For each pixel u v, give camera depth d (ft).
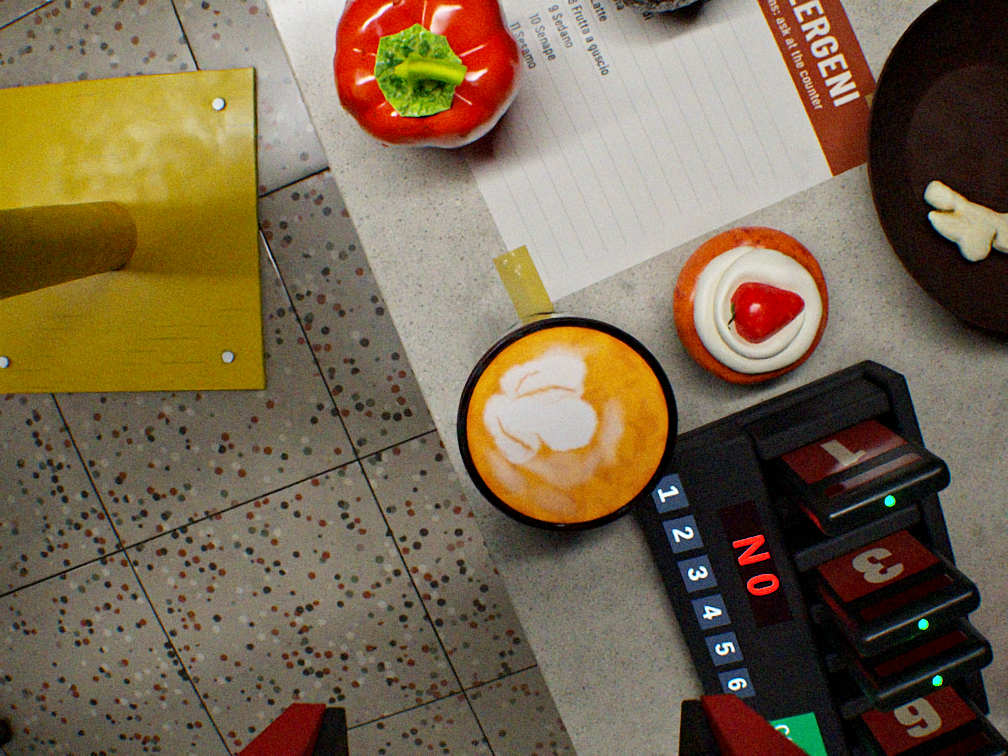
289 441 4.978
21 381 4.861
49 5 4.567
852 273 1.743
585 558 1.828
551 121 1.688
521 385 1.323
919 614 1.423
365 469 5.010
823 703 1.736
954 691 1.673
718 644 1.753
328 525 5.057
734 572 1.713
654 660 1.867
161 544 5.065
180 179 4.701
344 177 1.701
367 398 4.946
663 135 1.695
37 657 5.177
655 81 1.678
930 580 1.481
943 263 1.681
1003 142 1.695
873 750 1.630
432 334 1.751
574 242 1.725
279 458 4.993
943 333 1.764
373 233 1.719
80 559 5.077
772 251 1.532
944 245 1.710
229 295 4.804
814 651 1.714
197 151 4.679
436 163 1.700
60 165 4.674
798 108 1.689
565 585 1.836
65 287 4.781
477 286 1.738
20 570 5.085
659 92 1.682
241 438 4.972
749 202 1.717
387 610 5.143
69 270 3.988
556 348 1.315
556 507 1.353
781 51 1.671
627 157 1.701
